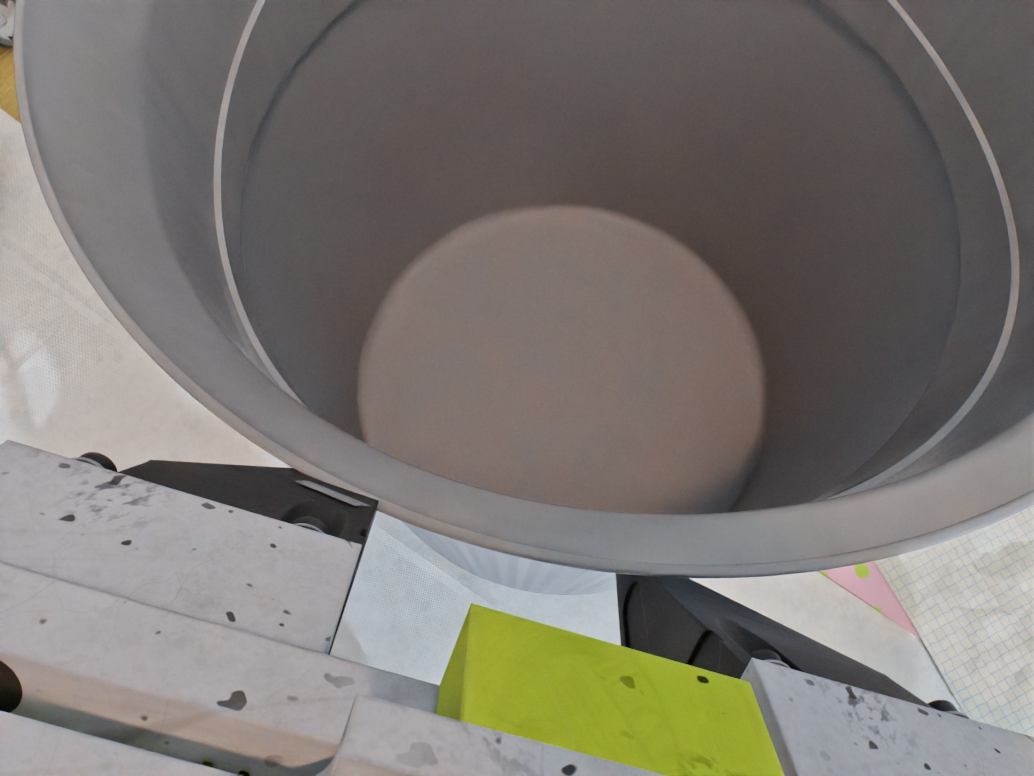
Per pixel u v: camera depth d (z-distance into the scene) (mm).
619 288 463
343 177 358
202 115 242
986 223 254
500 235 474
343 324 405
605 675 71
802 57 327
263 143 288
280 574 86
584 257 470
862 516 139
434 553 416
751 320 450
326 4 288
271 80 279
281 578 85
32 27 172
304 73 300
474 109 393
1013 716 391
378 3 311
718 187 416
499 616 73
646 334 453
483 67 371
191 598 78
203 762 72
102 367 448
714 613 129
